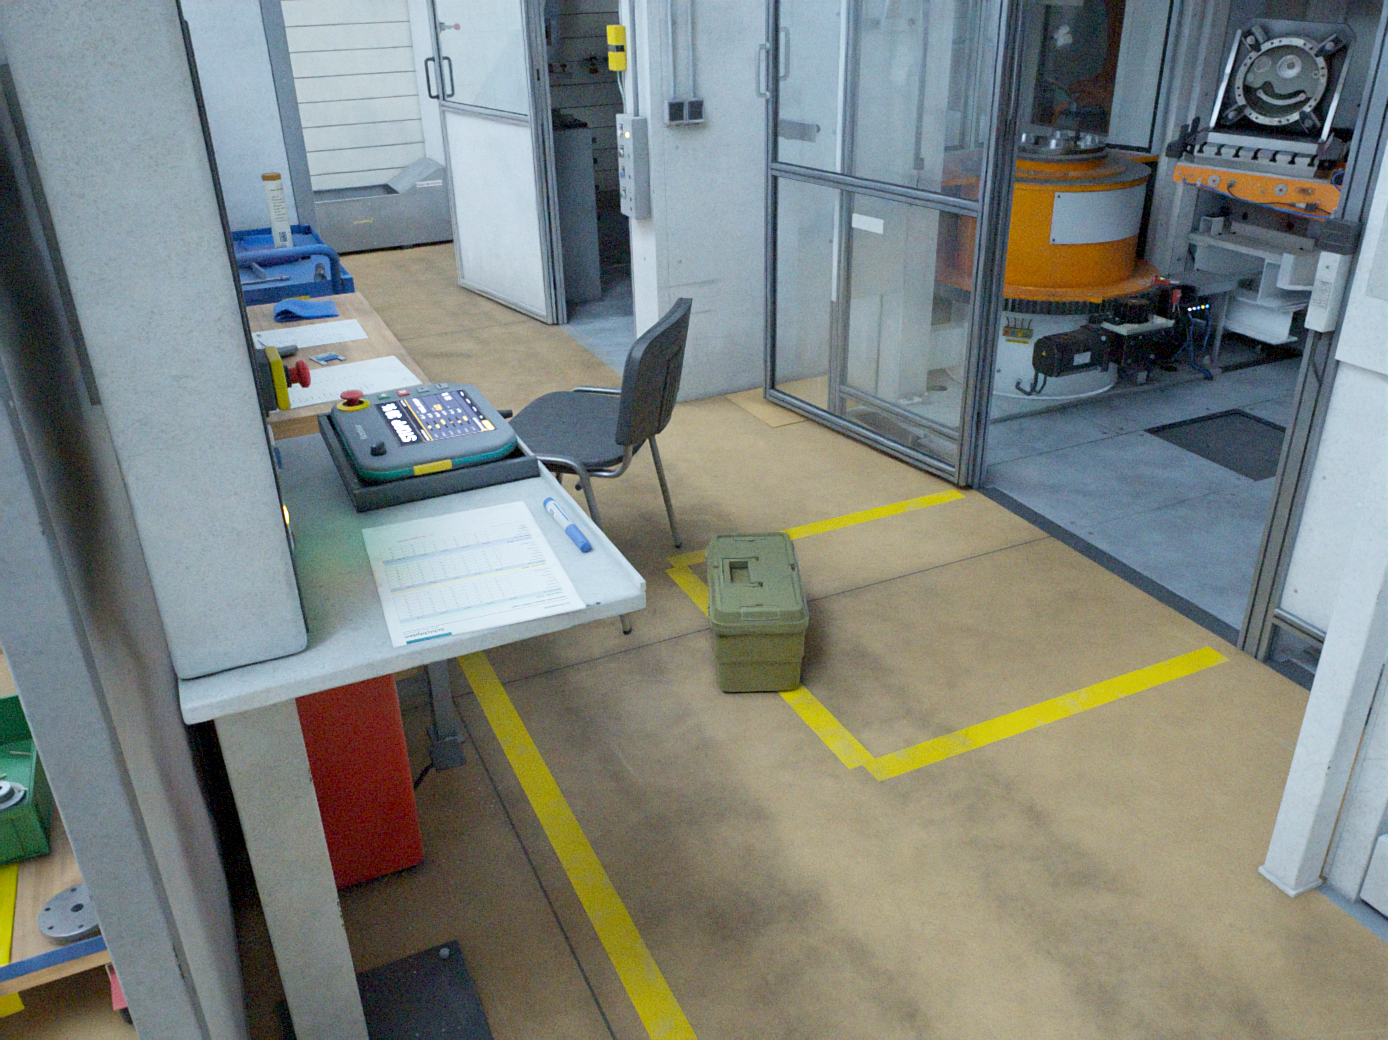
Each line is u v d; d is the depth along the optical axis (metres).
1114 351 4.136
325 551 1.394
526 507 1.488
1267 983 1.978
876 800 2.423
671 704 2.748
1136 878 2.206
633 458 4.091
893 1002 1.959
